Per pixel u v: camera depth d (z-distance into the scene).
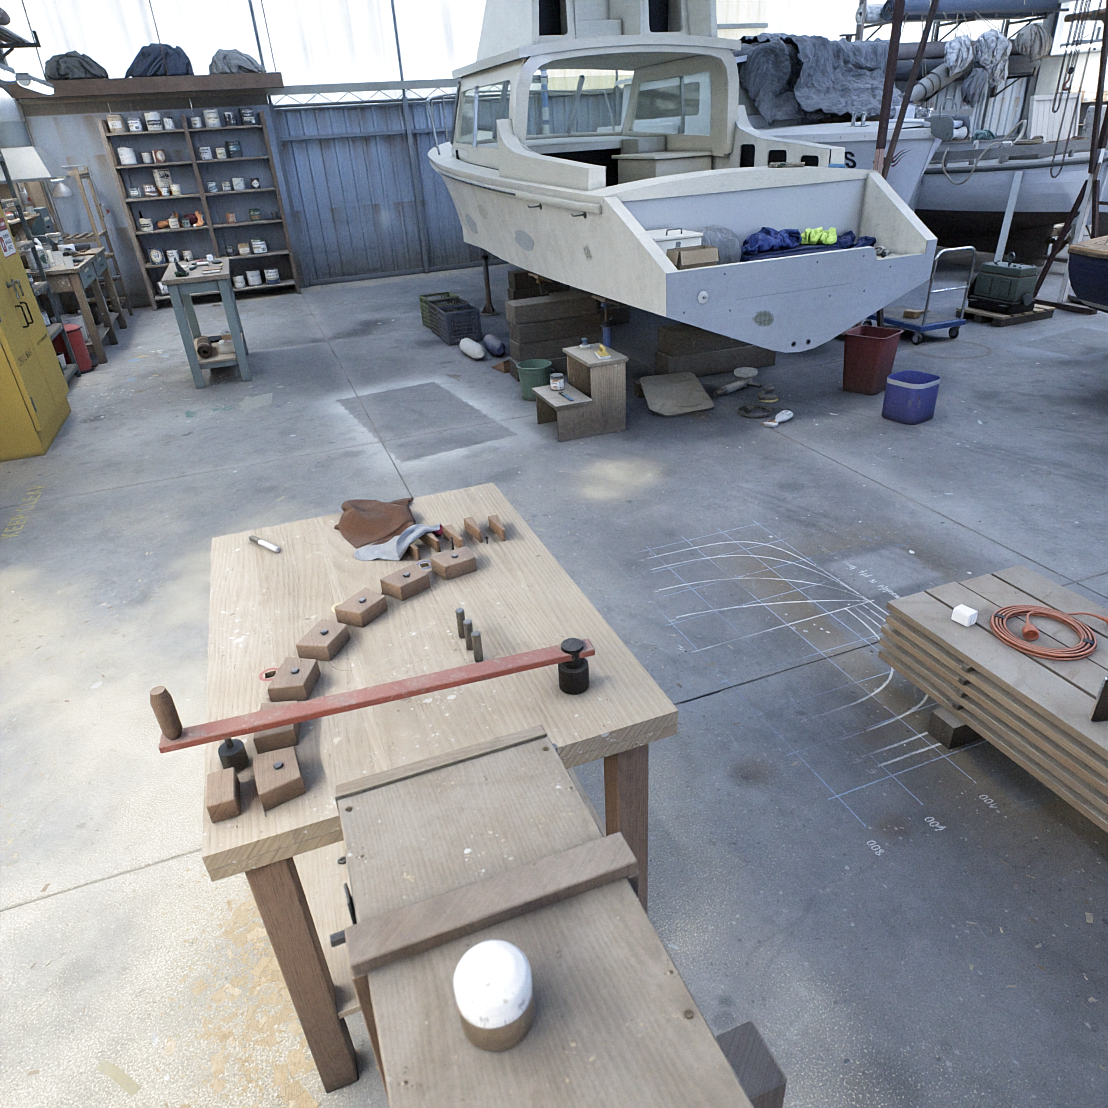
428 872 0.769
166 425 5.760
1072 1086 1.562
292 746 1.350
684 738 2.510
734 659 2.863
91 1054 1.730
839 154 5.439
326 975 1.495
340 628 1.671
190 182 9.975
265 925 1.360
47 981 1.891
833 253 4.625
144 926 2.011
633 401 5.621
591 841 0.791
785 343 4.785
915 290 8.479
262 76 9.413
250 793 1.311
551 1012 0.639
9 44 7.686
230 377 6.885
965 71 12.012
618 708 1.449
